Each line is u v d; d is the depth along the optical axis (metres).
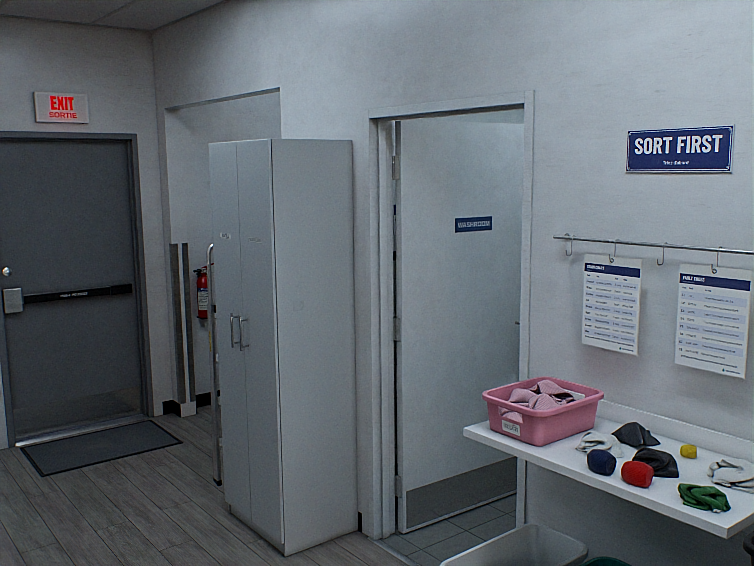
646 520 2.418
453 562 2.412
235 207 3.513
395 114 3.193
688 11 2.126
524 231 2.689
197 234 5.610
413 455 3.690
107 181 5.237
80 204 5.144
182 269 5.412
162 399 5.597
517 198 3.893
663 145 2.224
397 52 3.152
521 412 2.236
